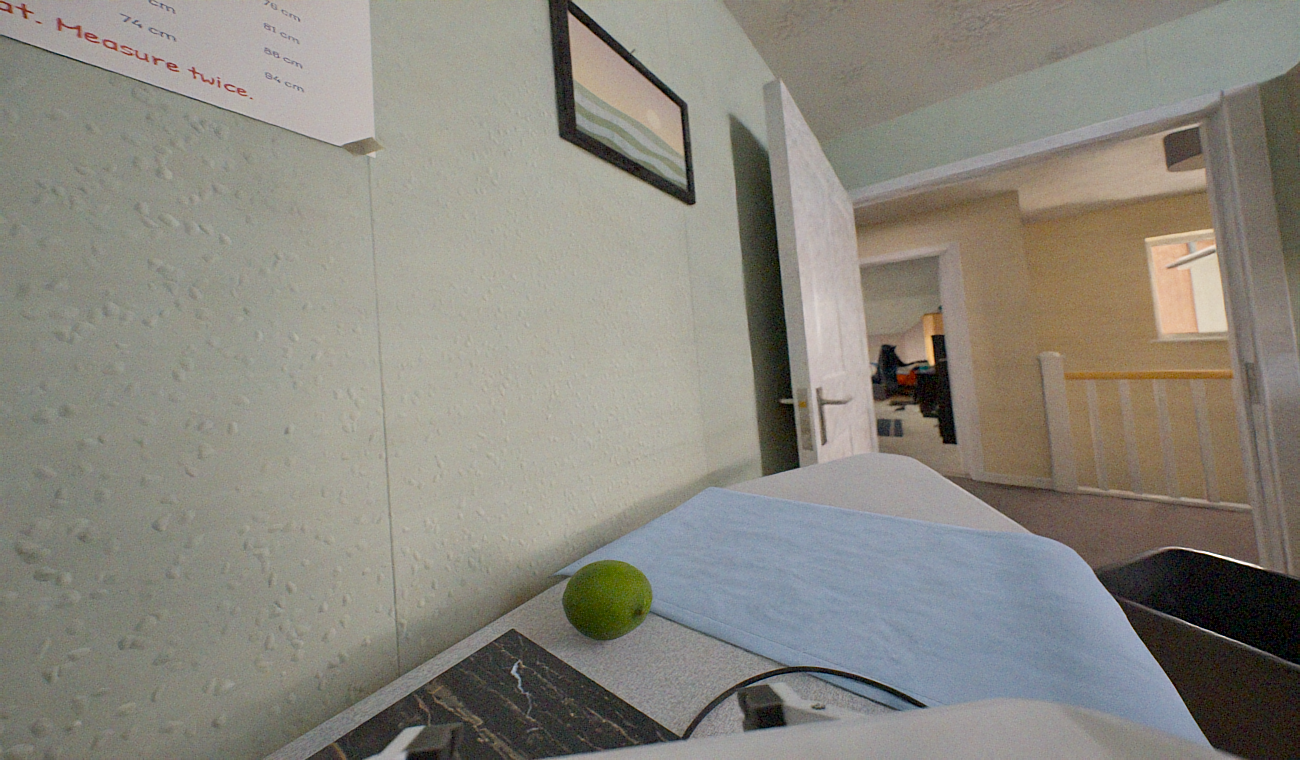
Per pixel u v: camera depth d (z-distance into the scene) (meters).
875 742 0.074
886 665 0.254
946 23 1.124
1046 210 2.764
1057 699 0.223
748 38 1.144
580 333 0.529
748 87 1.110
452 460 0.384
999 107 1.385
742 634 0.288
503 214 0.453
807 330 0.886
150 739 0.233
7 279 0.211
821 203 1.154
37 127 0.222
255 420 0.280
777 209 0.903
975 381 2.522
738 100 1.043
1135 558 0.873
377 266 0.348
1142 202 2.694
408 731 0.107
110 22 0.244
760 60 1.212
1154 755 0.062
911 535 0.428
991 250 2.461
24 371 0.212
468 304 0.410
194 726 0.246
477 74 0.443
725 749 0.075
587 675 0.259
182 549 0.249
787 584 0.348
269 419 0.285
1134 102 1.200
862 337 1.555
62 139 0.228
